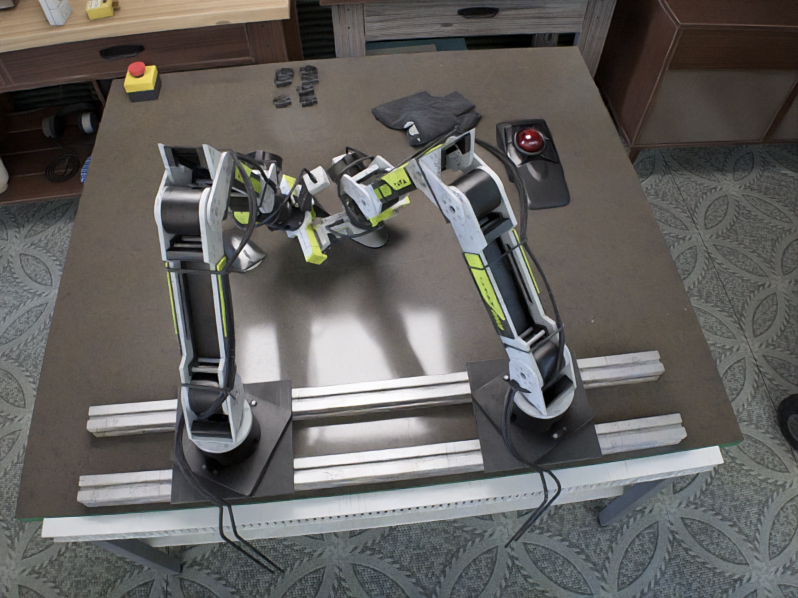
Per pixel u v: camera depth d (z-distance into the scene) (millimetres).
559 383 868
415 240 1193
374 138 1348
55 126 2058
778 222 2186
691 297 1998
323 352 1059
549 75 1480
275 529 1368
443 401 995
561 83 1464
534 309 831
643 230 1215
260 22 1485
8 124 2153
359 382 1029
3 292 1979
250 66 1488
